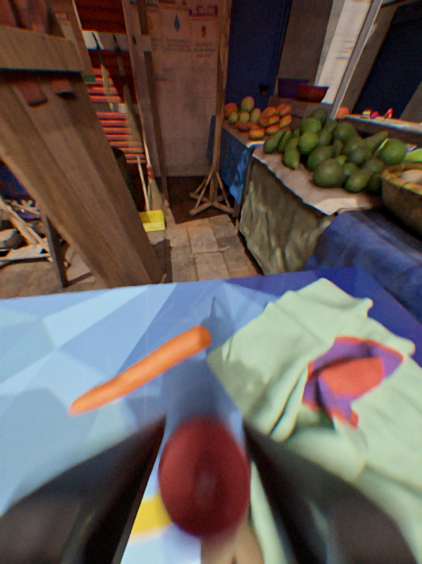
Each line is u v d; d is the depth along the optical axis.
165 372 0.286
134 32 1.940
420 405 0.262
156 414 0.250
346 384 0.239
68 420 0.243
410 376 0.290
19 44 0.403
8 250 1.519
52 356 0.296
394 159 0.832
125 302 0.370
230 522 0.083
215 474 0.083
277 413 0.232
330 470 0.060
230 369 0.289
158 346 0.313
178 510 0.085
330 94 2.587
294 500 0.060
